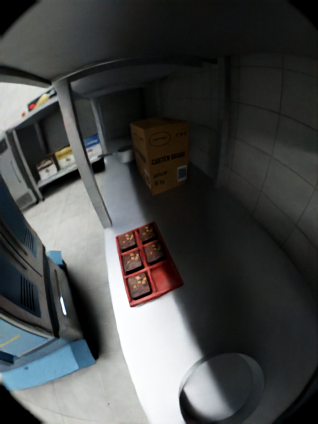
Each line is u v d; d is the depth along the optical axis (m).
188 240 0.479
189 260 0.423
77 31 0.069
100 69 0.271
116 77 0.433
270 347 0.182
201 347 0.238
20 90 0.688
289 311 0.228
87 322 0.431
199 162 0.886
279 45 0.077
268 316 0.246
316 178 0.221
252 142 0.440
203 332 0.265
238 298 0.311
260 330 0.228
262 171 0.439
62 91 0.226
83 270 0.621
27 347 0.118
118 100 1.497
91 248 0.724
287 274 0.312
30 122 0.880
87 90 0.491
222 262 0.402
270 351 0.173
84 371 0.268
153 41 0.171
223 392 0.136
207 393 0.144
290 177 0.320
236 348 0.215
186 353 0.232
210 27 0.107
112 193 0.737
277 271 0.332
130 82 0.589
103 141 1.103
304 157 0.246
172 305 0.329
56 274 0.415
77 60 0.157
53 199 1.186
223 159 0.591
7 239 0.188
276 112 0.286
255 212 0.532
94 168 1.572
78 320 0.366
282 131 0.295
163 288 0.363
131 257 0.416
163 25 0.112
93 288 0.552
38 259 0.324
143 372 0.200
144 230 0.489
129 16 0.077
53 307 0.275
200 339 0.253
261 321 0.244
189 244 0.467
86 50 0.134
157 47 0.205
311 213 0.260
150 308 0.326
